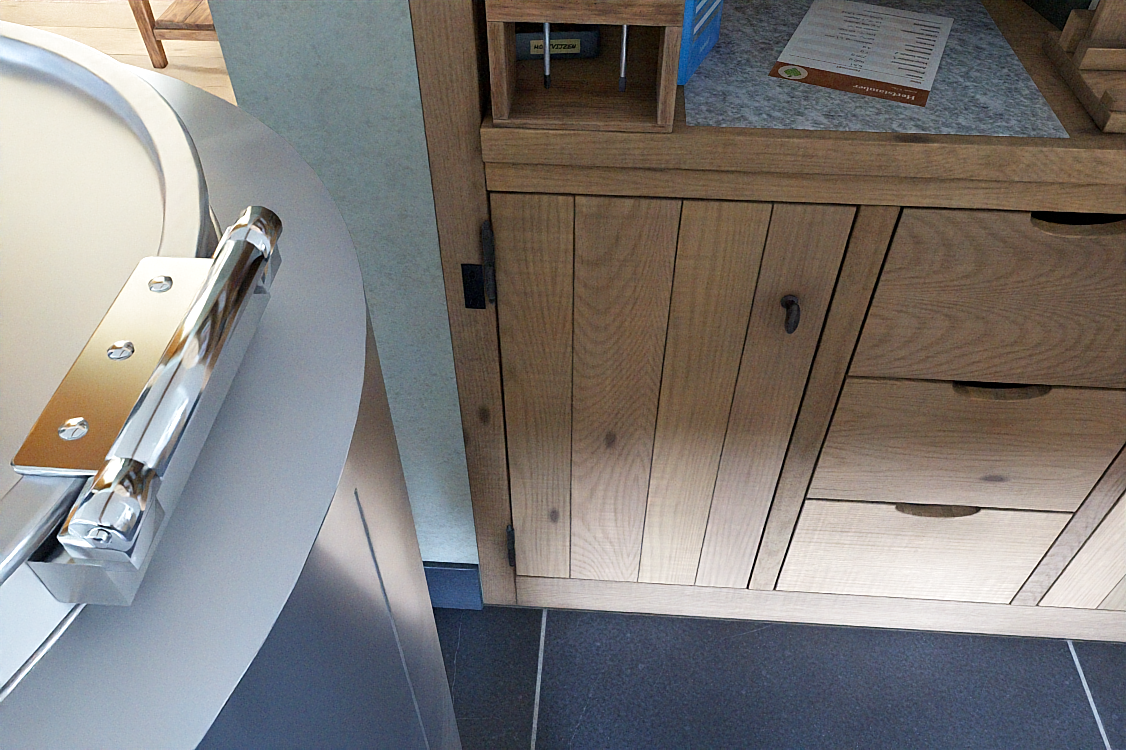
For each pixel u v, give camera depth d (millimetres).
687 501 1169
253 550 270
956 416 1015
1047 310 894
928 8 950
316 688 295
